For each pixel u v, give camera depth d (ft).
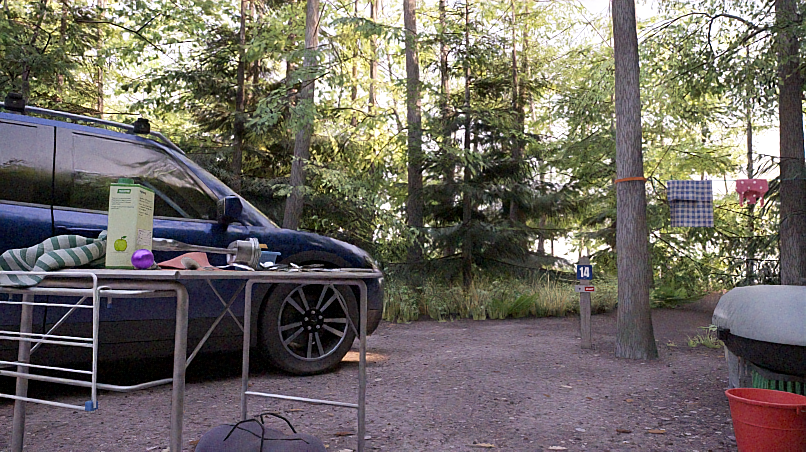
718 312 9.852
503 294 29.493
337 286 12.218
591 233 64.129
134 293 3.183
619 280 15.425
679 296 37.869
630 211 15.234
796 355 7.245
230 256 5.055
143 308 9.708
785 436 6.221
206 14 36.148
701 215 14.829
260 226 11.574
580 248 89.651
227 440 5.227
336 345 12.133
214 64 35.989
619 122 15.676
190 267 3.863
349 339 12.314
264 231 11.351
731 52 21.283
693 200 15.037
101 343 9.324
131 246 3.653
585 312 16.775
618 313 15.398
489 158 46.351
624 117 15.528
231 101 38.256
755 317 7.928
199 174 11.112
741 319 8.282
